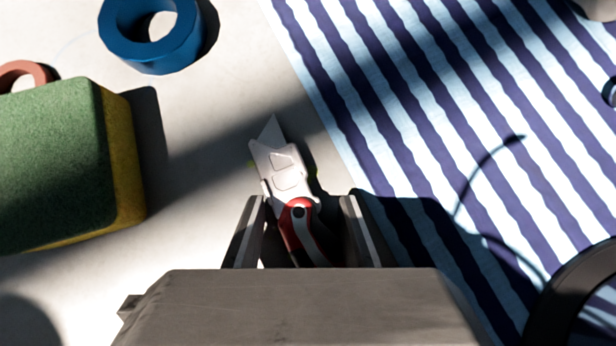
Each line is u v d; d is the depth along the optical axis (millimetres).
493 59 168
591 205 148
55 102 132
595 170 152
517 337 135
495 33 172
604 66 165
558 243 144
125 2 162
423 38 171
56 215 120
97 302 142
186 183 155
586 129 157
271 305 64
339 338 58
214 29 176
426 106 161
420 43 171
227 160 157
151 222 150
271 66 170
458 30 172
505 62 167
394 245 145
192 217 151
